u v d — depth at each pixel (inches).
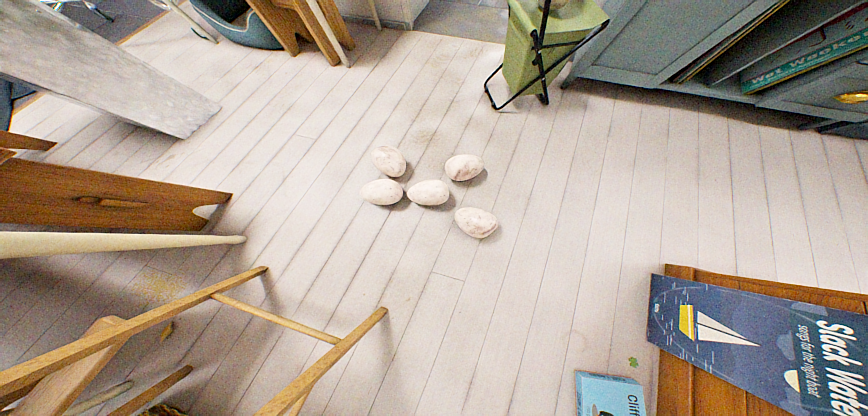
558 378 20.50
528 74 25.83
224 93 35.52
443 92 34.72
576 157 29.68
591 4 21.01
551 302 22.96
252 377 20.96
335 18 33.13
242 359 21.53
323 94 35.03
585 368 20.75
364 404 20.02
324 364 13.65
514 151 30.22
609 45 25.61
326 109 33.80
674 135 30.77
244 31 36.10
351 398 20.21
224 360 21.52
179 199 23.27
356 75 36.56
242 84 36.24
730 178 28.06
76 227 27.13
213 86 36.18
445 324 22.36
